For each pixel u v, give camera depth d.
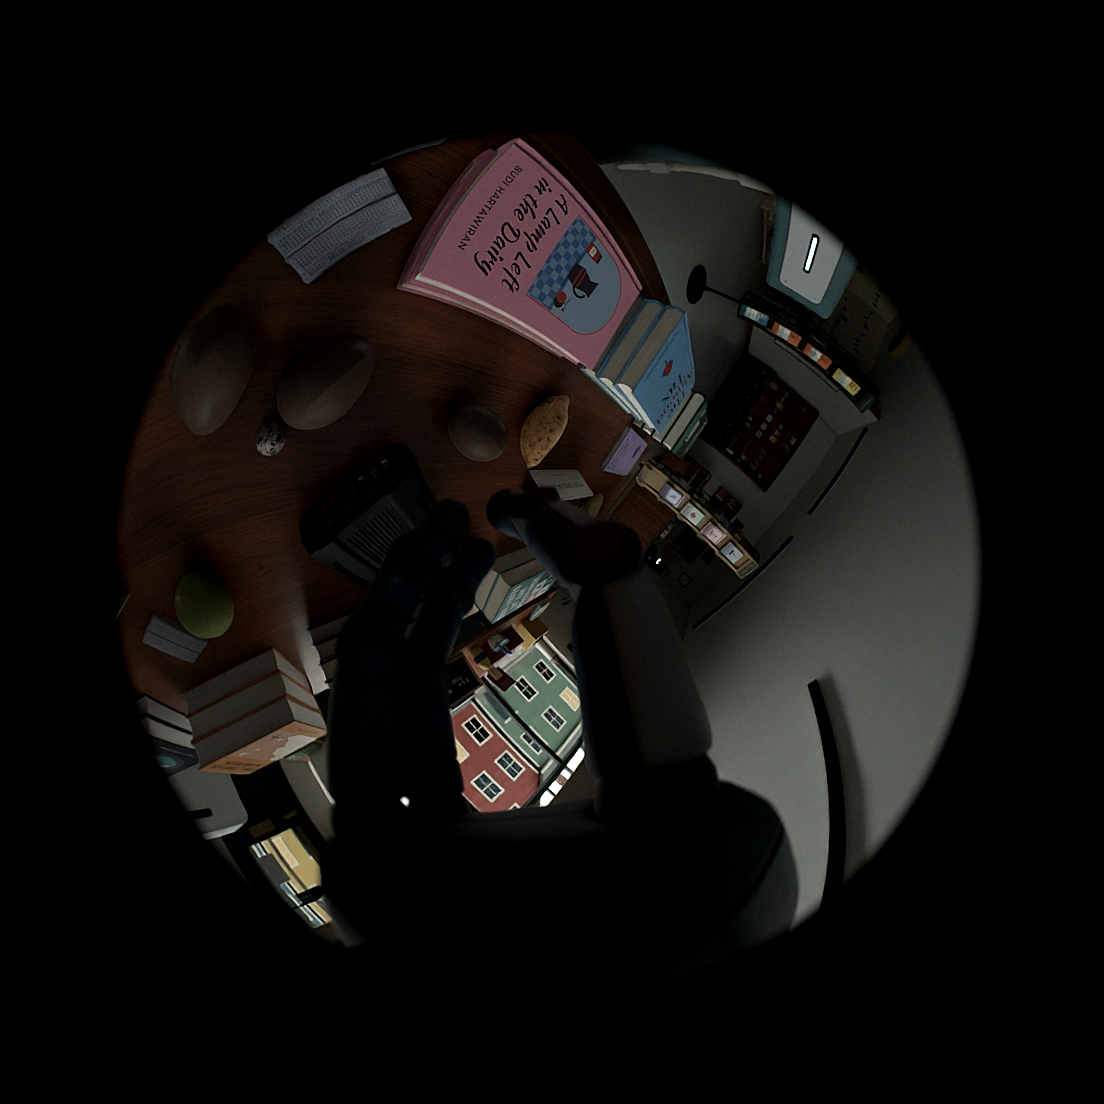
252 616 0.130
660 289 0.183
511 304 0.105
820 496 2.082
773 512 3.608
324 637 0.234
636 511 3.519
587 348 0.184
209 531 0.059
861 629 0.687
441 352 0.142
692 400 0.381
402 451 0.184
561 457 0.415
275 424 0.071
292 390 0.056
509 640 2.152
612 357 0.237
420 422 0.186
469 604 0.078
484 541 0.083
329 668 0.214
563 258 0.082
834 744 0.413
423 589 0.061
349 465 0.159
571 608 3.458
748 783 0.804
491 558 0.082
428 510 0.223
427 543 0.062
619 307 0.150
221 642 0.091
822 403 1.769
